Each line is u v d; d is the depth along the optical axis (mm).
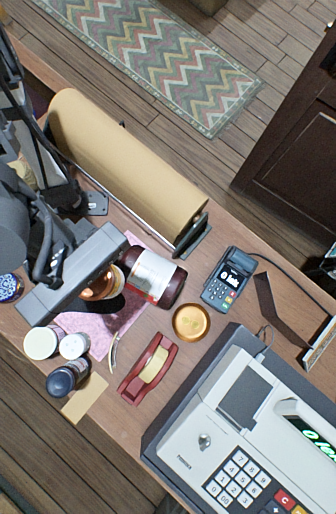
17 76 378
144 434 594
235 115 1863
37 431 1408
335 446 433
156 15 1986
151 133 1797
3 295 614
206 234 710
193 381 573
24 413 1420
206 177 1759
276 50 1999
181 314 664
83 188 720
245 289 694
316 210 1439
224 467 476
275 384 498
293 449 478
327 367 668
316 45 2030
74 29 1916
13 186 227
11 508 1252
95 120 562
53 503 1350
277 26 2043
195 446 484
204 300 656
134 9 1984
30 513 1303
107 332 647
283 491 466
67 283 241
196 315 666
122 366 638
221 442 480
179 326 658
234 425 479
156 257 596
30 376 1457
